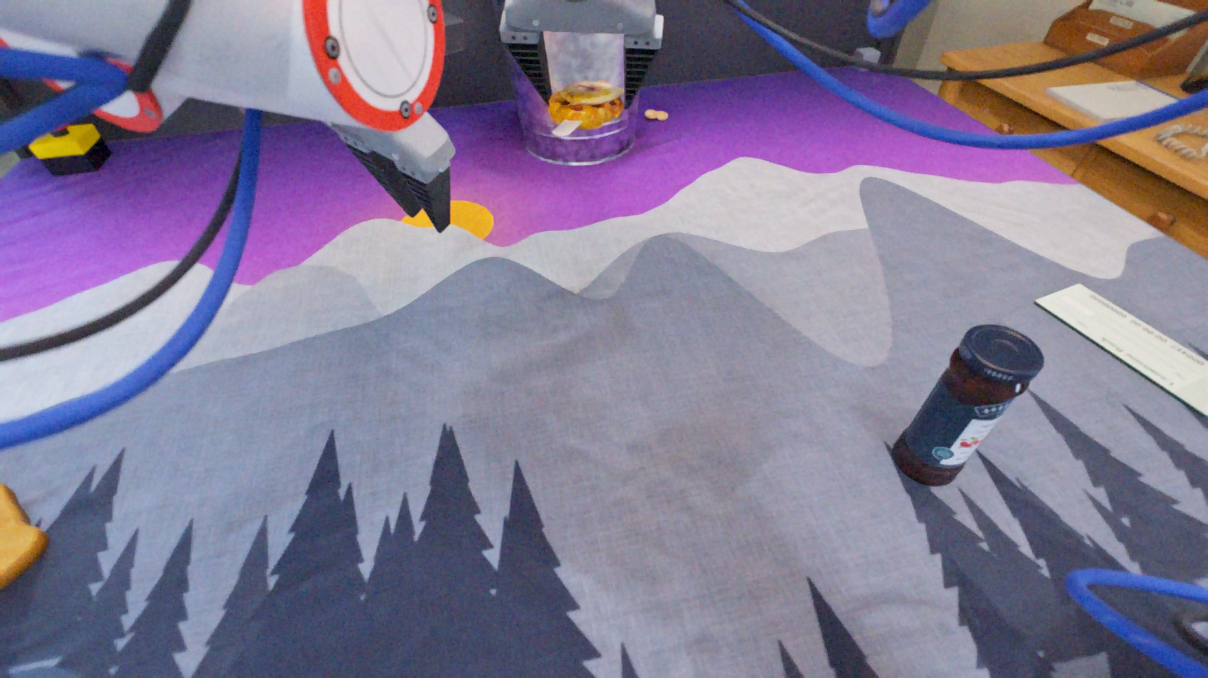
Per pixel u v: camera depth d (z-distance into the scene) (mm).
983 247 752
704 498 493
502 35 521
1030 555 454
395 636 416
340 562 457
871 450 527
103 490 507
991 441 532
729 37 1135
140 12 159
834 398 571
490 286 707
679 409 564
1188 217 925
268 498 499
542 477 511
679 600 432
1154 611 422
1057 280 701
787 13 1128
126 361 622
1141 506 483
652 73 1151
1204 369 586
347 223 814
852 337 634
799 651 406
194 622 425
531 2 481
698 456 524
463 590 440
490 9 1005
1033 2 1503
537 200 852
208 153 977
